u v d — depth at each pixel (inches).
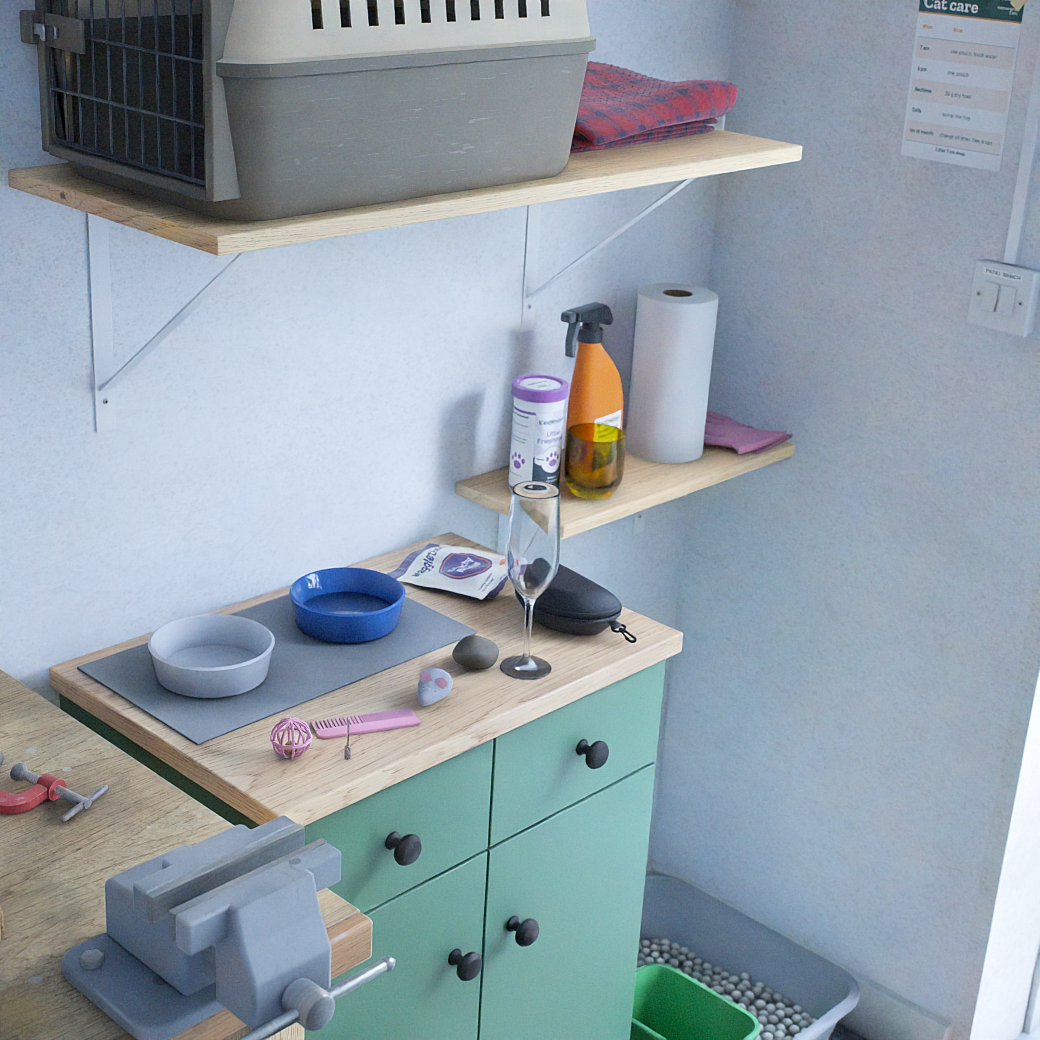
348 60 59.09
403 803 69.37
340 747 68.38
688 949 111.72
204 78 56.90
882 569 97.05
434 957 74.05
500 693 73.32
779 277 97.24
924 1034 102.19
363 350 82.30
